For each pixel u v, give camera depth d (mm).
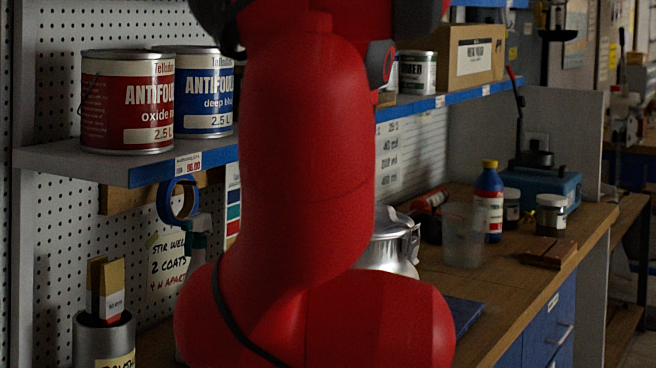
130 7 1624
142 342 1639
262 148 621
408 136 2884
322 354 716
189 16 1786
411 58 2337
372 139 642
